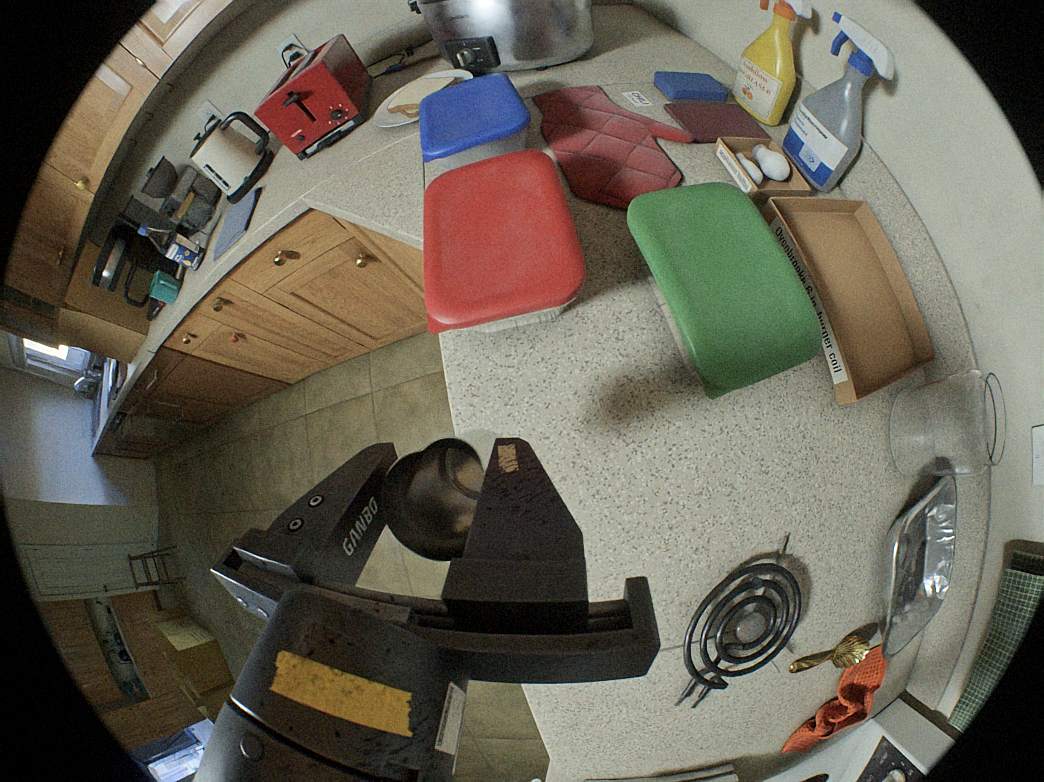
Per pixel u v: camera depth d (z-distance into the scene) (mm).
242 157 430
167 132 304
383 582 1215
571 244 246
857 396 242
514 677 65
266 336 887
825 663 193
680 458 276
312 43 383
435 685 50
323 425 1383
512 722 1008
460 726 51
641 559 266
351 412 1365
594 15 448
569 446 294
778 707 193
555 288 241
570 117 353
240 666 1263
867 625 188
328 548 91
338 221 564
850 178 253
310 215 524
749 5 182
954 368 164
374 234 544
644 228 239
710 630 240
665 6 363
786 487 252
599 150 334
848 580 214
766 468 260
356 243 668
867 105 146
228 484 1470
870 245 263
